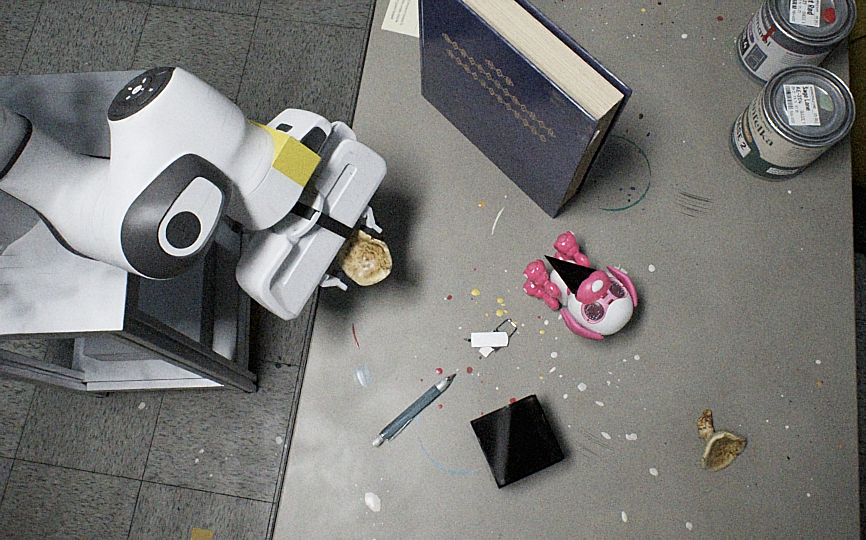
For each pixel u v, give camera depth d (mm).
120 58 2203
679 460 948
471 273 1030
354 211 861
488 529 931
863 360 1868
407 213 1060
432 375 990
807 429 954
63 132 1174
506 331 1005
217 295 1822
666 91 1104
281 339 1934
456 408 976
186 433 1870
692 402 968
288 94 2148
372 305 1022
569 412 970
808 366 977
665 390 974
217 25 2225
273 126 813
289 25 2217
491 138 1016
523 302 1016
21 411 1901
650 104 1099
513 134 948
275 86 2157
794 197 1048
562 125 825
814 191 1049
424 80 1063
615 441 957
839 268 1015
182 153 689
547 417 969
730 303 1006
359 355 1002
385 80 1125
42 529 1813
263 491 1822
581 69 792
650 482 941
